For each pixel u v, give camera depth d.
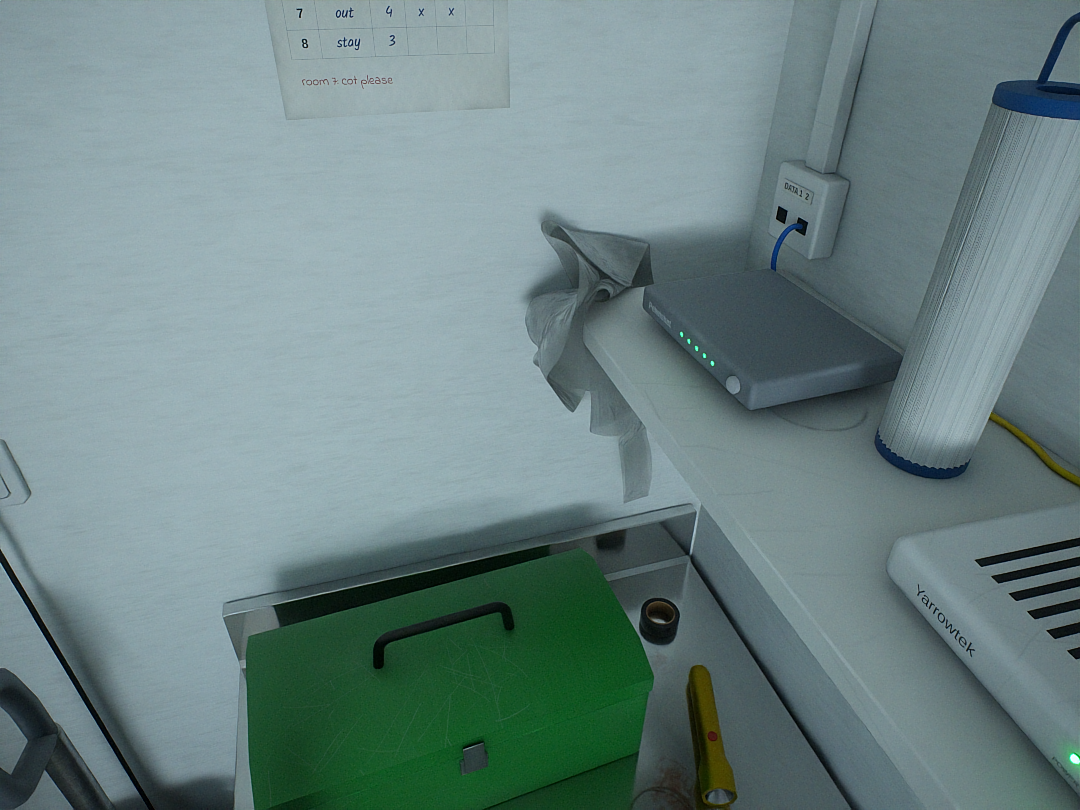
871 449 0.527
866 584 0.418
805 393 0.556
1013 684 0.335
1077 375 0.505
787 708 0.957
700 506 1.113
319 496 0.881
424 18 0.631
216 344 0.736
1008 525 0.410
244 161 0.651
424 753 0.708
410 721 0.721
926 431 0.484
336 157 0.673
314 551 0.926
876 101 0.642
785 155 0.778
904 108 0.613
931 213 0.604
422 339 0.806
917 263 0.626
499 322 0.824
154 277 0.682
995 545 0.396
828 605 0.405
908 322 0.647
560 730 0.774
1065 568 0.382
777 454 0.520
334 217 0.703
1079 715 0.311
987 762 0.329
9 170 0.600
